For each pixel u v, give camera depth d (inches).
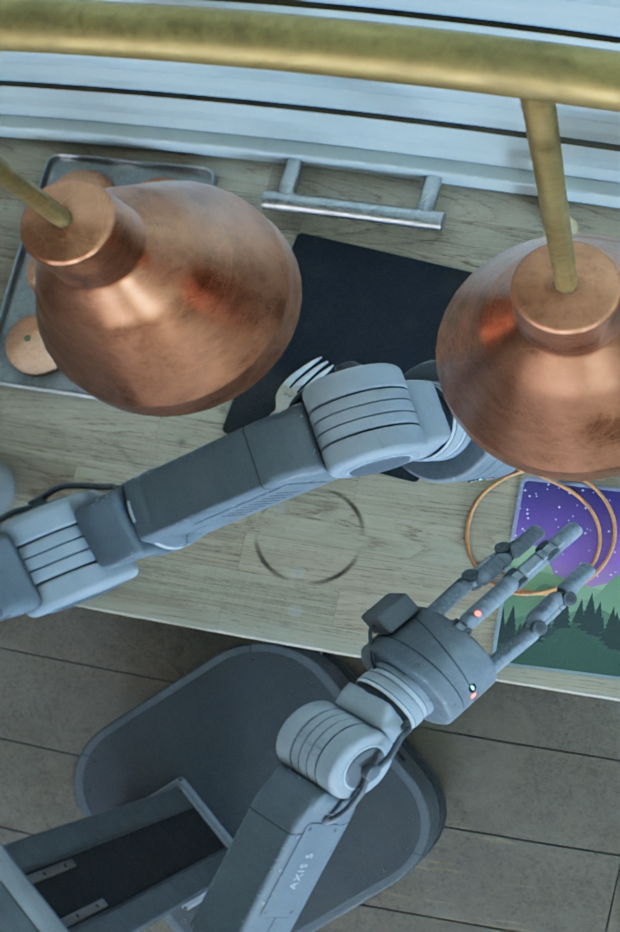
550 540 48.68
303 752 43.96
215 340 33.57
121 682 89.13
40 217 28.51
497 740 89.18
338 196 55.28
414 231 55.14
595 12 40.53
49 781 88.52
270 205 54.00
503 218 55.18
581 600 53.71
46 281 31.08
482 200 55.25
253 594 53.84
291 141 53.85
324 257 54.94
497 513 54.12
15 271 54.55
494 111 48.99
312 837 44.24
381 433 36.54
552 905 87.85
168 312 31.83
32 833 88.23
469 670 45.84
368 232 55.14
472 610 46.43
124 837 65.48
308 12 42.61
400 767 78.61
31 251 28.54
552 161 20.13
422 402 38.86
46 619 89.50
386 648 45.43
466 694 46.02
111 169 55.32
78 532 41.49
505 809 88.42
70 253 28.50
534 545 53.90
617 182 53.67
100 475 54.27
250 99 50.98
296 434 37.75
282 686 78.98
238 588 53.86
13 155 55.53
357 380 36.64
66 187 28.62
